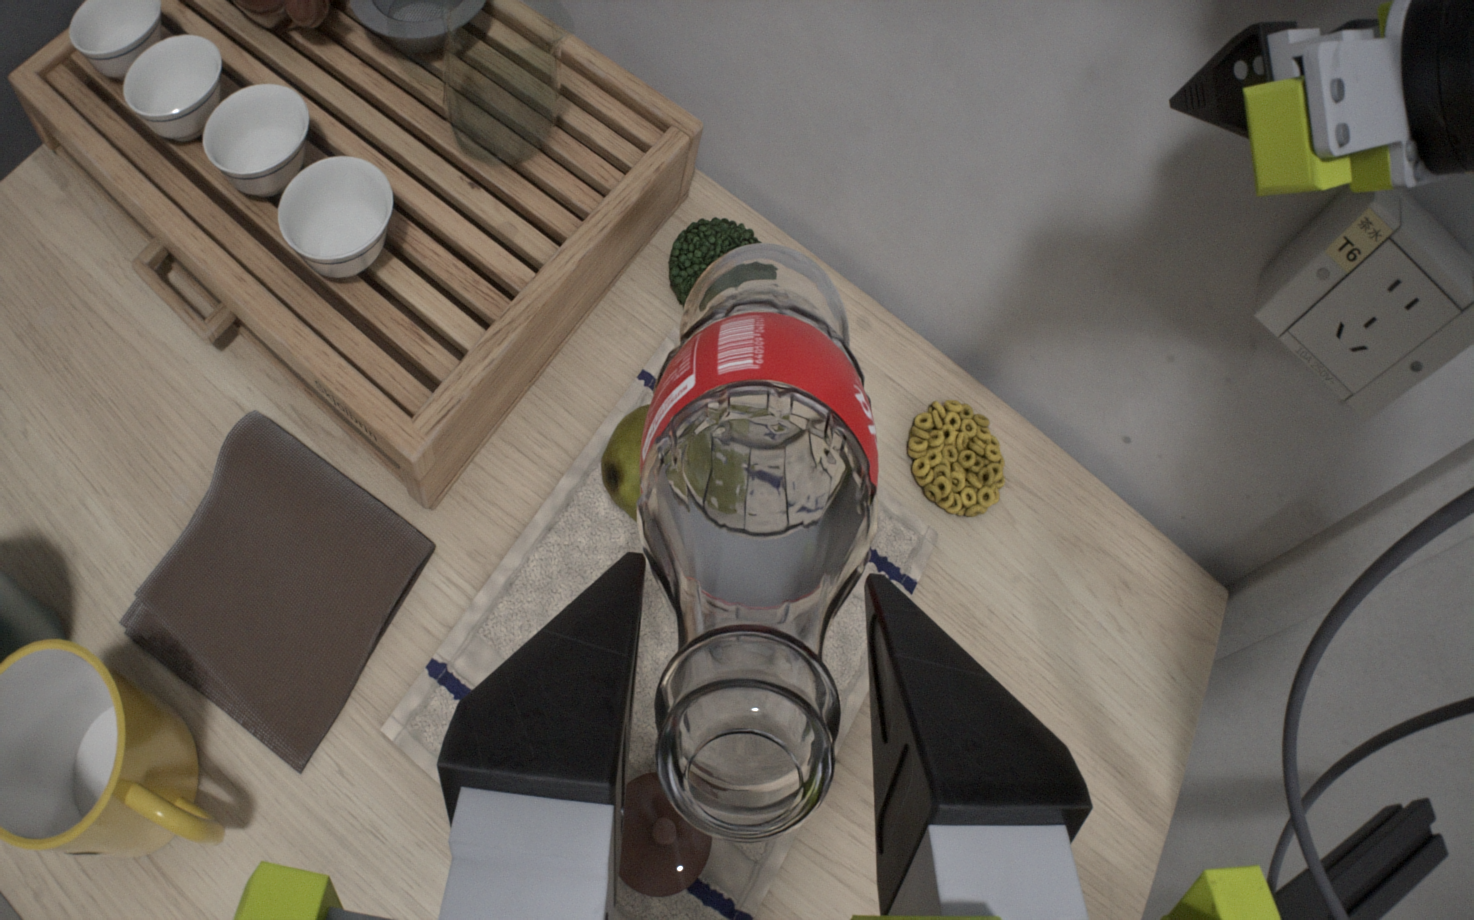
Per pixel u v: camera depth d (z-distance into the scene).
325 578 0.402
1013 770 0.117
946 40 0.419
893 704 0.138
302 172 0.405
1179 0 0.329
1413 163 0.206
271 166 0.404
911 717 0.128
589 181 0.491
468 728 0.116
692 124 0.509
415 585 0.428
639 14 0.530
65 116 0.425
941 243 0.514
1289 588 0.491
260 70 0.473
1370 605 0.472
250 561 0.405
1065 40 0.378
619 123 0.508
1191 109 0.272
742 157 0.566
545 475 0.467
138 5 0.449
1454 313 0.298
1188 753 0.476
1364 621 0.483
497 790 0.112
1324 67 0.183
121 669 0.376
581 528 0.455
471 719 0.118
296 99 0.426
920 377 0.546
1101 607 0.505
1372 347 0.336
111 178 0.416
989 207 0.474
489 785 0.112
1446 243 0.300
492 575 0.435
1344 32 0.200
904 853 0.122
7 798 0.283
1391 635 0.474
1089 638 0.494
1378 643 0.486
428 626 0.421
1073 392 0.527
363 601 0.403
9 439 0.406
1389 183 0.210
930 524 0.503
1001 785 0.114
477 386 0.412
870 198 0.525
